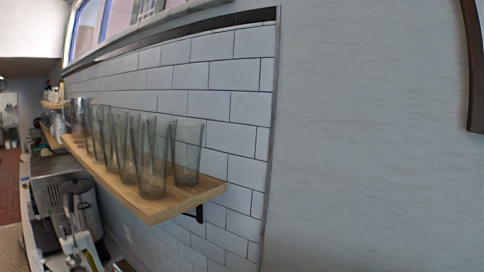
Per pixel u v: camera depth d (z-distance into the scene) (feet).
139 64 2.467
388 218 1.139
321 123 1.371
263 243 1.681
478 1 0.601
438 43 0.885
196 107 1.952
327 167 1.367
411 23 0.968
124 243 3.465
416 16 0.938
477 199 0.757
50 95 5.262
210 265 2.082
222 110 1.794
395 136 1.112
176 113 2.111
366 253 1.215
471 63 0.725
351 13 1.178
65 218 3.023
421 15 0.917
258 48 1.572
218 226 1.940
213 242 2.005
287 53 1.454
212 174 1.913
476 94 0.722
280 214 1.578
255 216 1.703
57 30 5.489
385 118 1.142
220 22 1.741
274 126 1.545
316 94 1.374
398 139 1.102
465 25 0.719
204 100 1.893
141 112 2.485
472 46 0.694
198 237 2.123
